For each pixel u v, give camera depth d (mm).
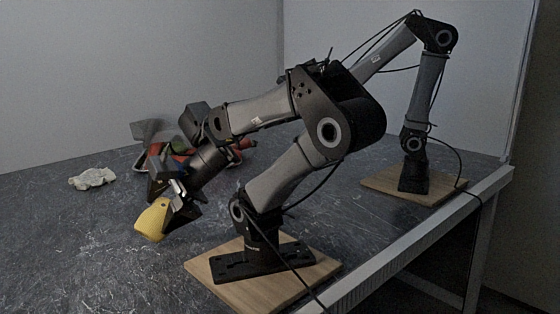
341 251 764
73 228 874
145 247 793
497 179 1094
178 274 705
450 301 1477
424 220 881
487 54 1210
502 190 1555
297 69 473
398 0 1380
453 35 886
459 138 1340
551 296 1524
